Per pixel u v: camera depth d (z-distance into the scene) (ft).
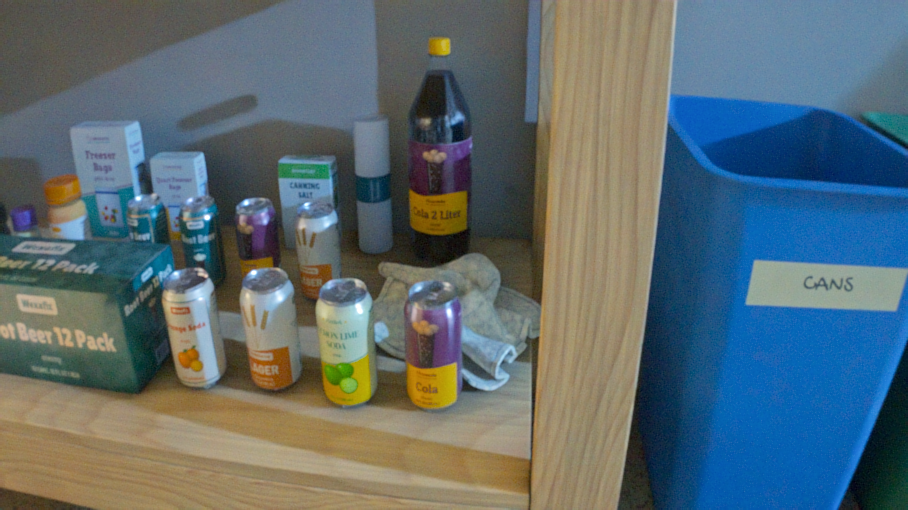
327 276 2.959
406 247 3.563
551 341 1.747
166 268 2.558
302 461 2.085
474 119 3.527
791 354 2.302
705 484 2.606
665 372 2.920
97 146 3.473
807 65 3.172
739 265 2.185
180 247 3.574
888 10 3.000
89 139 3.465
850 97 3.195
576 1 1.420
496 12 3.301
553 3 3.058
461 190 3.246
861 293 2.160
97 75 3.689
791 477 2.544
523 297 3.036
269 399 2.374
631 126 1.509
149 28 3.543
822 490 2.556
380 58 3.464
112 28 3.567
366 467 2.068
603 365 1.755
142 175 3.609
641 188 1.561
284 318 2.306
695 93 3.317
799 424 2.428
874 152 2.621
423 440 2.189
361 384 2.288
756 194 2.071
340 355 2.223
